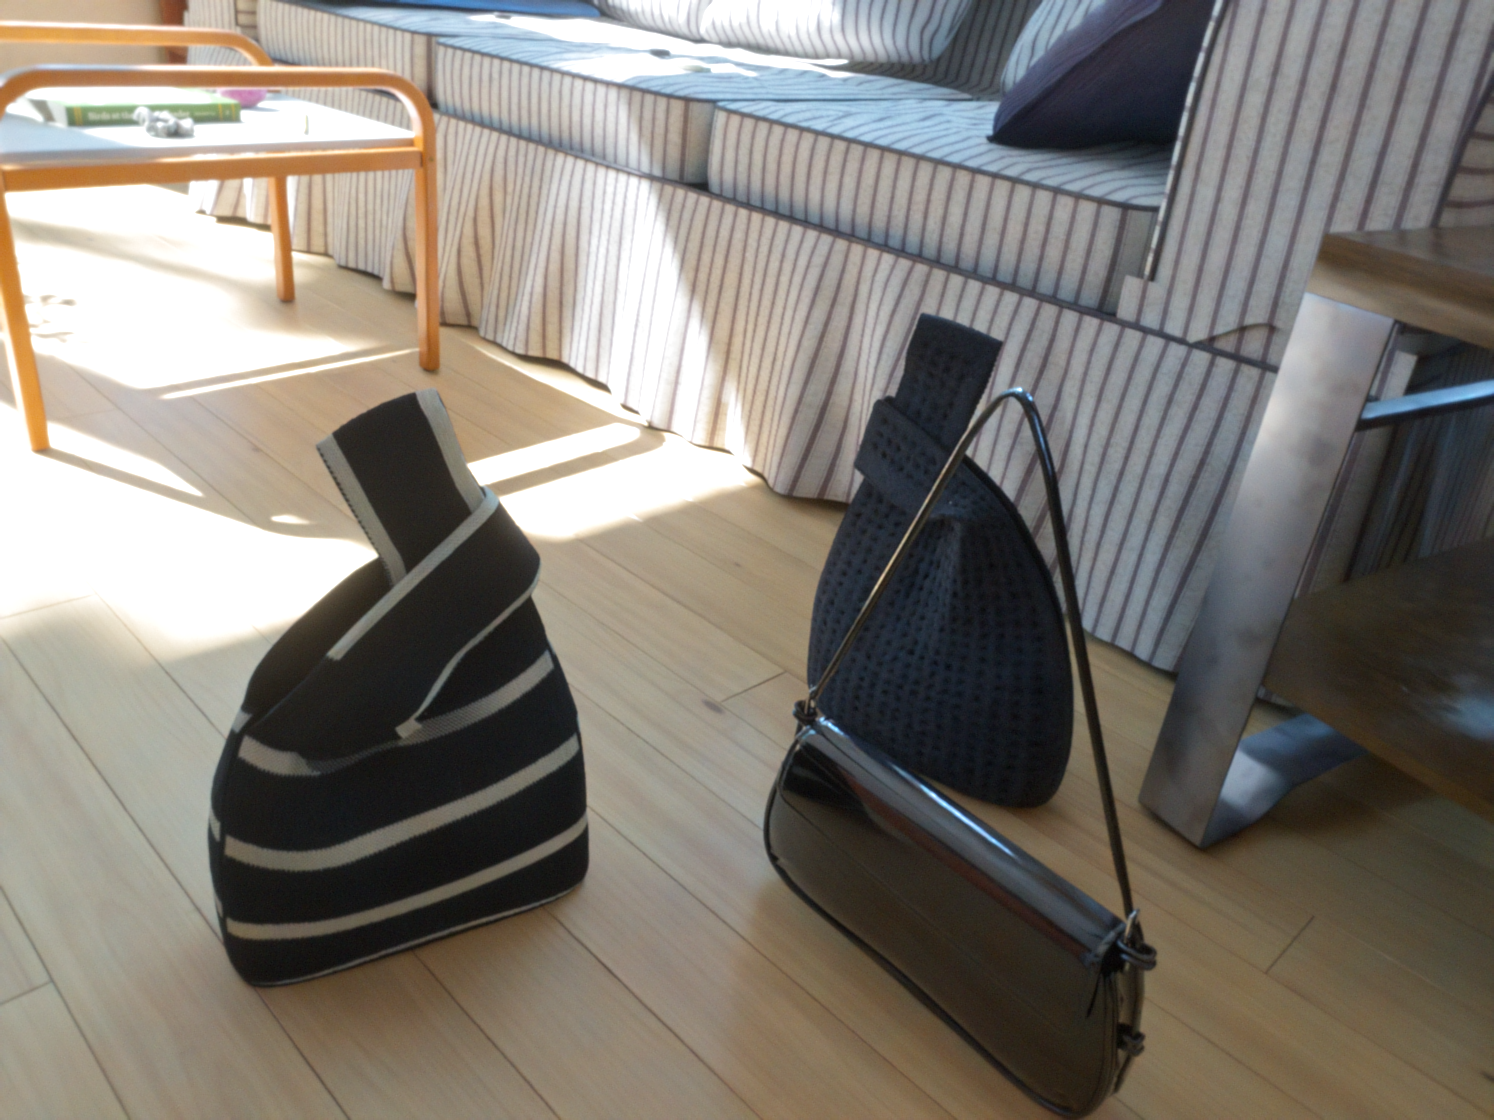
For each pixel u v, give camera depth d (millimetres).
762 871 802
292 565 1102
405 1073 634
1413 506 1040
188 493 1210
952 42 1969
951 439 837
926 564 878
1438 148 851
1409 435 947
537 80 1588
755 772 898
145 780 818
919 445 849
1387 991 764
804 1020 694
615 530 1238
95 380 1453
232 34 1597
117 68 1174
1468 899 854
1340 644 837
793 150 1306
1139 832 882
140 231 2088
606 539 1217
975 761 871
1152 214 1059
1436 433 1007
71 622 980
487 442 1410
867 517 903
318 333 1699
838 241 1265
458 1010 674
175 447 1305
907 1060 676
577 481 1337
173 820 786
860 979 726
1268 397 979
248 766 623
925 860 664
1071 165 1179
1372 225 890
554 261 1602
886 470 870
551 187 1584
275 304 1798
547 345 1658
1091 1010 608
